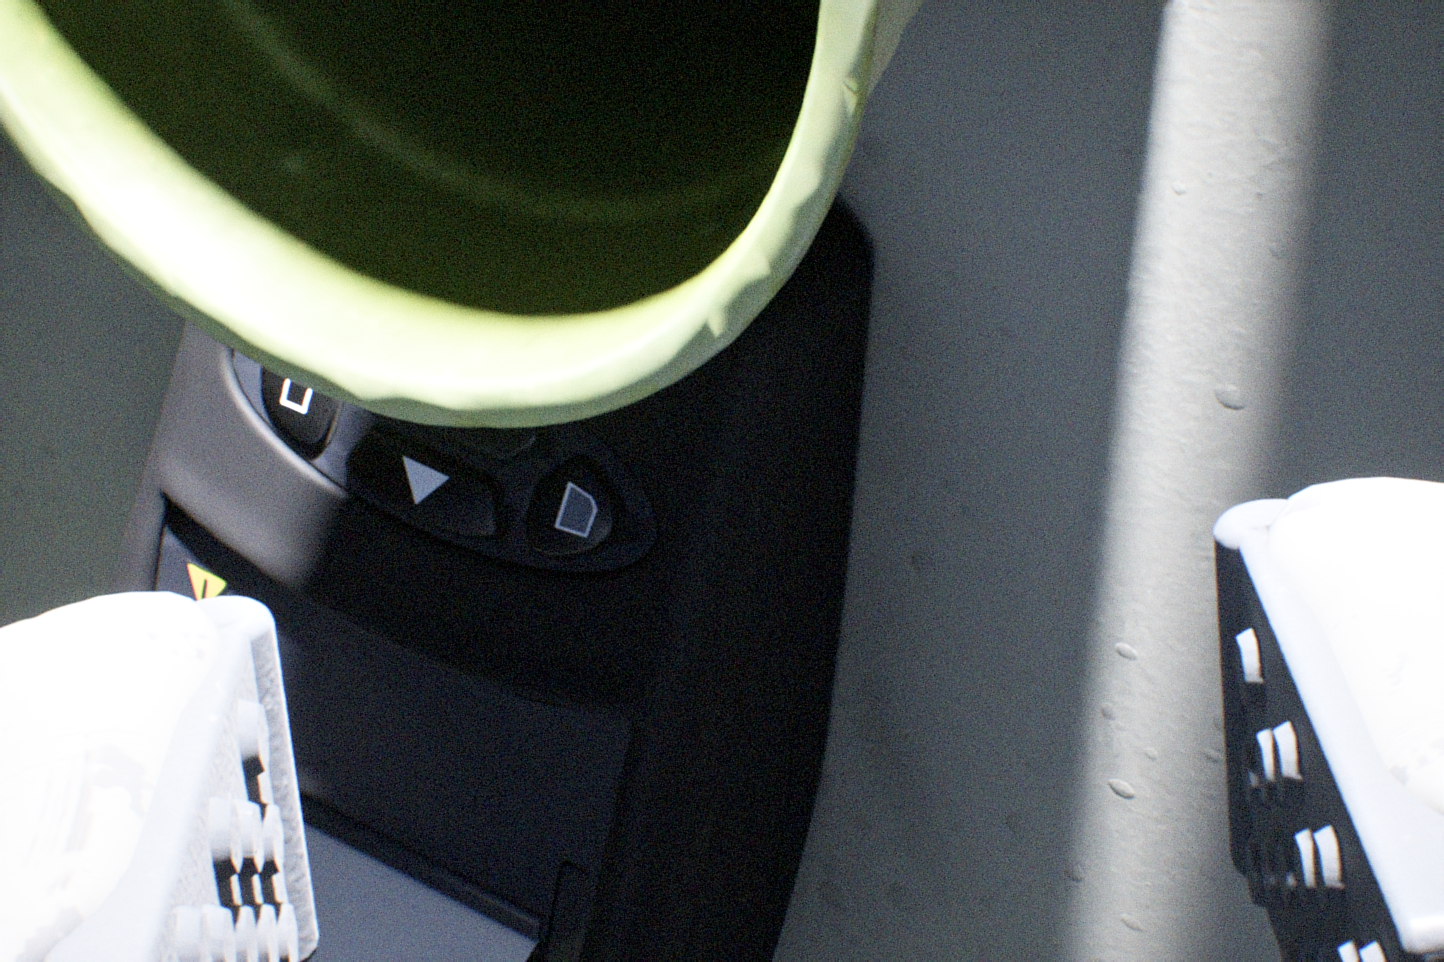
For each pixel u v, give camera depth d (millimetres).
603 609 495
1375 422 468
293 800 160
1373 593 147
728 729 506
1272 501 159
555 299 393
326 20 423
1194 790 508
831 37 344
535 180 411
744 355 482
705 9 433
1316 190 458
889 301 500
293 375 400
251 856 149
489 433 500
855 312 496
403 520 510
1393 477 470
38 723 148
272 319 399
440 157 415
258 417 518
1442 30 440
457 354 391
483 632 504
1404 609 146
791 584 508
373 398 395
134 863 138
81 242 579
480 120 419
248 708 153
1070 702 513
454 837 517
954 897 539
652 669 493
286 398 514
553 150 415
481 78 423
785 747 525
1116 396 487
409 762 518
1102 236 478
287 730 160
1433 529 151
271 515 518
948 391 501
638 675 494
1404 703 139
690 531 488
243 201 409
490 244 406
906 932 547
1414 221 453
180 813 142
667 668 492
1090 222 478
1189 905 517
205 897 143
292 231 408
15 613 626
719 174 396
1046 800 522
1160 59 462
